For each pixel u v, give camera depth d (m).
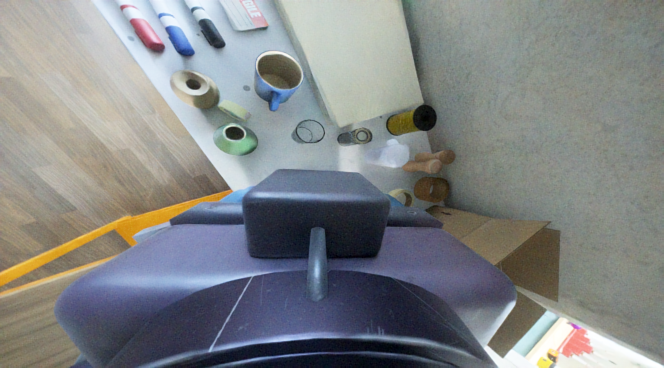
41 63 0.731
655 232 0.364
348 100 0.458
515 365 1.057
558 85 0.362
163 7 0.311
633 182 0.353
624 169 0.353
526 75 0.389
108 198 0.884
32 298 0.312
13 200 0.770
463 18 0.419
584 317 0.561
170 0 0.328
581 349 1.410
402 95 0.518
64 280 0.324
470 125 0.527
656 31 0.265
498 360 1.076
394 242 0.055
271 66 0.373
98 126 0.825
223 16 0.361
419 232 0.062
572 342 1.459
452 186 0.687
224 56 0.373
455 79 0.495
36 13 0.704
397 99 0.514
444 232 0.064
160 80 0.343
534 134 0.428
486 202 0.614
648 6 0.260
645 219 0.365
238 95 0.395
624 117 0.323
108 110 0.828
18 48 0.703
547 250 0.483
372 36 0.451
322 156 0.498
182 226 0.057
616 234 0.409
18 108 0.730
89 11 0.753
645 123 0.310
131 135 0.873
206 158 1.009
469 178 0.616
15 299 0.305
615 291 0.466
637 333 0.476
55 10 0.719
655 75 0.282
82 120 0.803
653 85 0.288
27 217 0.794
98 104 0.812
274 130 0.437
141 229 0.838
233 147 0.324
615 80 0.311
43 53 0.728
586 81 0.334
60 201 0.824
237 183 0.428
